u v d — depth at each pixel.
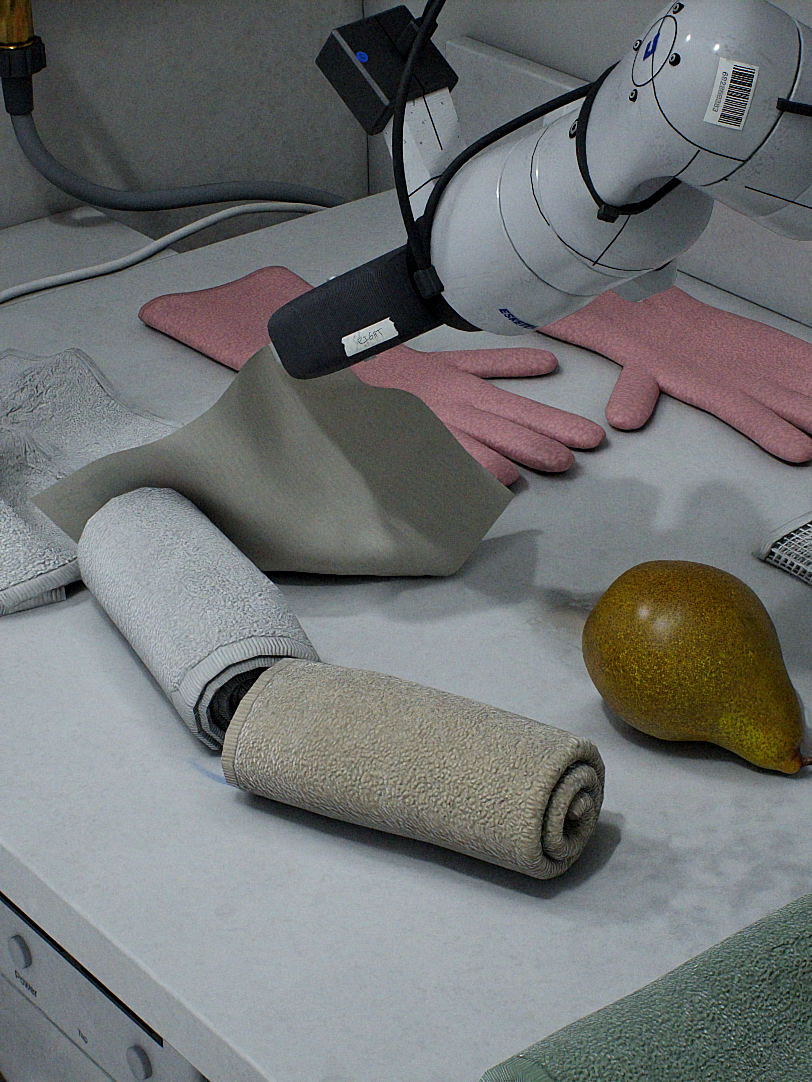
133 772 1.143
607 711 1.176
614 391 1.441
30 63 1.584
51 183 1.708
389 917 1.048
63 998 1.249
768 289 1.548
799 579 1.276
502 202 1.044
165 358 1.516
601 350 1.497
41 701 1.195
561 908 1.050
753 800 1.113
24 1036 1.316
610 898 1.055
